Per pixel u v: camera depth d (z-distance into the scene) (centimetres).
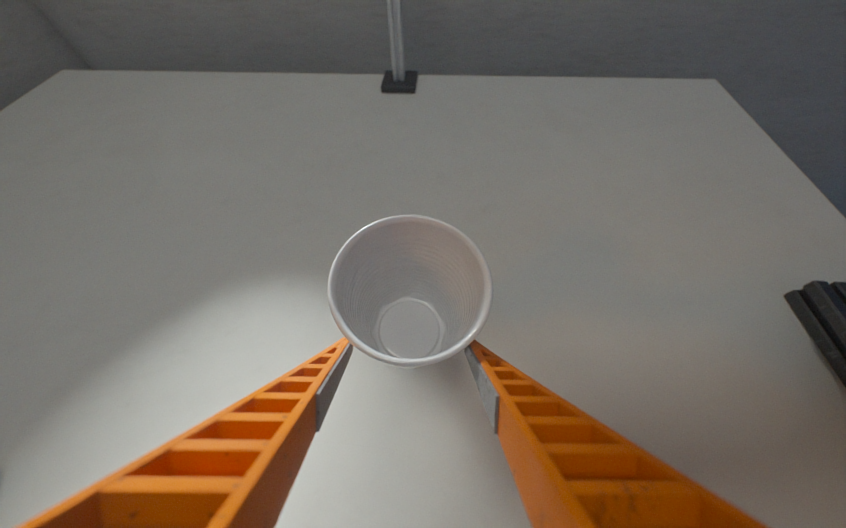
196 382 27.0
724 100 50.2
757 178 39.8
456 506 21.9
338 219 37.4
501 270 32.8
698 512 5.5
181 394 26.5
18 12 61.3
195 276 33.3
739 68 69.3
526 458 6.9
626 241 34.6
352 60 70.8
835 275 31.6
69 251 35.6
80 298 32.0
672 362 27.1
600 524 5.5
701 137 44.9
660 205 37.6
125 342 29.2
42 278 33.5
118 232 37.0
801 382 26.0
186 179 42.2
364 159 43.8
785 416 24.6
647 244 34.3
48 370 27.9
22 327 30.3
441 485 22.6
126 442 24.5
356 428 24.7
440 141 45.7
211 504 5.3
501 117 48.9
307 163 43.5
